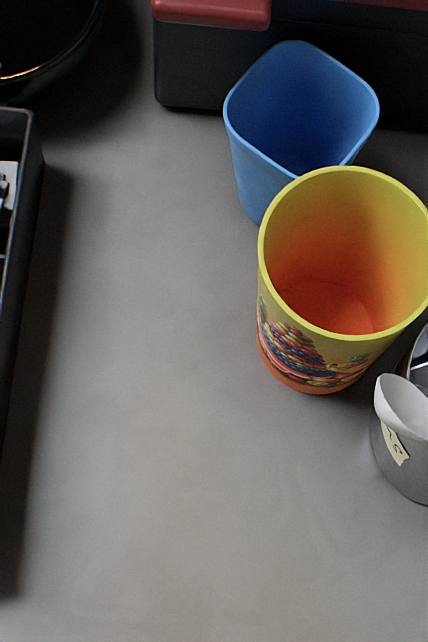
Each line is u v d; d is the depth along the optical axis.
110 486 0.568
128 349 0.589
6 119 0.557
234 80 0.596
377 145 0.651
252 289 0.612
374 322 0.613
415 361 0.613
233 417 0.591
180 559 0.565
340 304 0.617
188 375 0.592
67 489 0.563
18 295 0.561
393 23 0.546
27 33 0.609
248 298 0.610
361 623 0.576
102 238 0.602
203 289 0.606
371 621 0.577
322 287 0.618
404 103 0.622
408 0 0.506
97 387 0.580
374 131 0.653
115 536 0.562
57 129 0.613
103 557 0.558
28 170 0.552
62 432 0.570
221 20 0.478
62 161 0.609
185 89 0.604
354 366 0.542
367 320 0.618
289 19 0.542
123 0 0.642
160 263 0.605
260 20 0.479
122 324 0.591
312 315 0.612
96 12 0.570
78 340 0.584
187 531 0.570
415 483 0.564
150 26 0.641
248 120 0.575
